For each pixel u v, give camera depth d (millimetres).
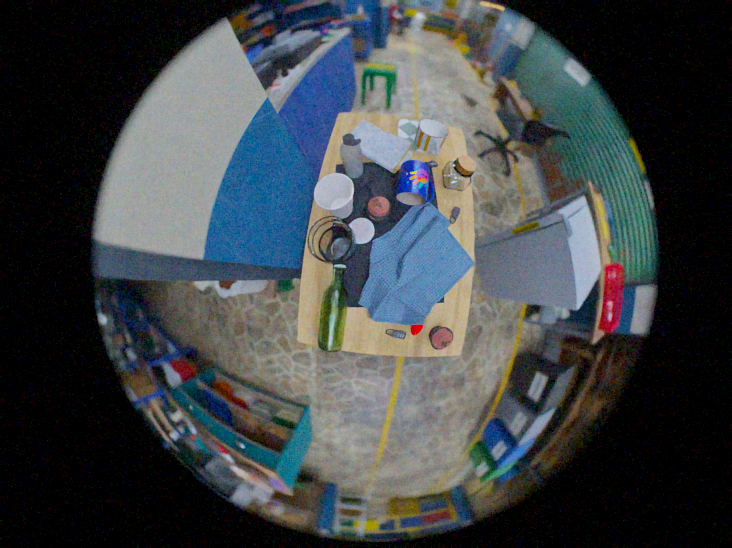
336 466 1022
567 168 893
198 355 1143
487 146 1380
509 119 929
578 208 431
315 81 588
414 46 1680
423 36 1834
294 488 649
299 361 1183
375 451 1072
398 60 1563
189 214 125
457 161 388
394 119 507
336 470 1008
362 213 471
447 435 1091
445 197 478
